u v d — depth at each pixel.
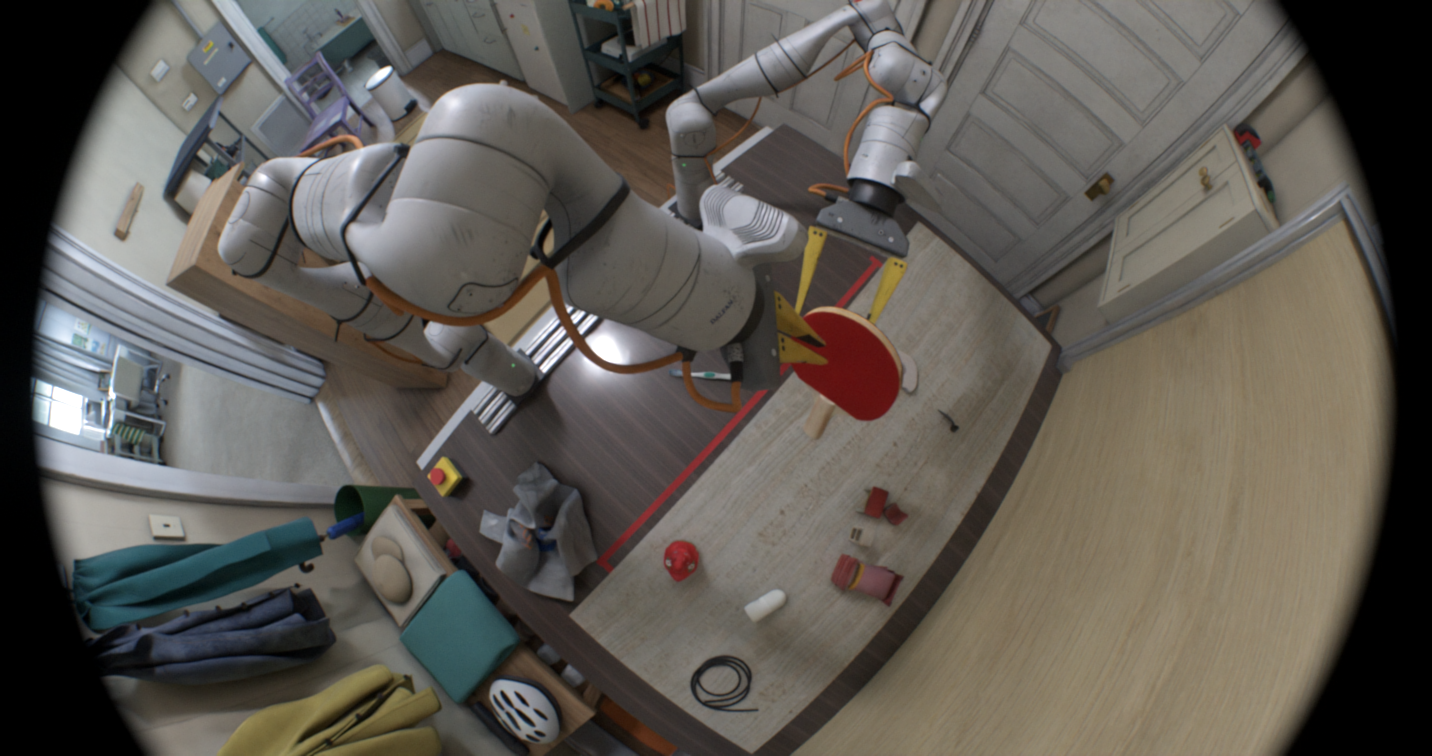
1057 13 0.569
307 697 0.460
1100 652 0.315
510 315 1.748
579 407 0.904
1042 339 0.952
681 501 0.856
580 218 0.183
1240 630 0.119
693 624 0.789
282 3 1.287
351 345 1.053
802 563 0.822
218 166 0.993
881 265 0.996
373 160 0.137
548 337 0.938
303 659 0.507
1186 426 0.387
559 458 0.876
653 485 0.864
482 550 0.820
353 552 1.070
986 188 1.346
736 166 1.072
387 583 0.917
